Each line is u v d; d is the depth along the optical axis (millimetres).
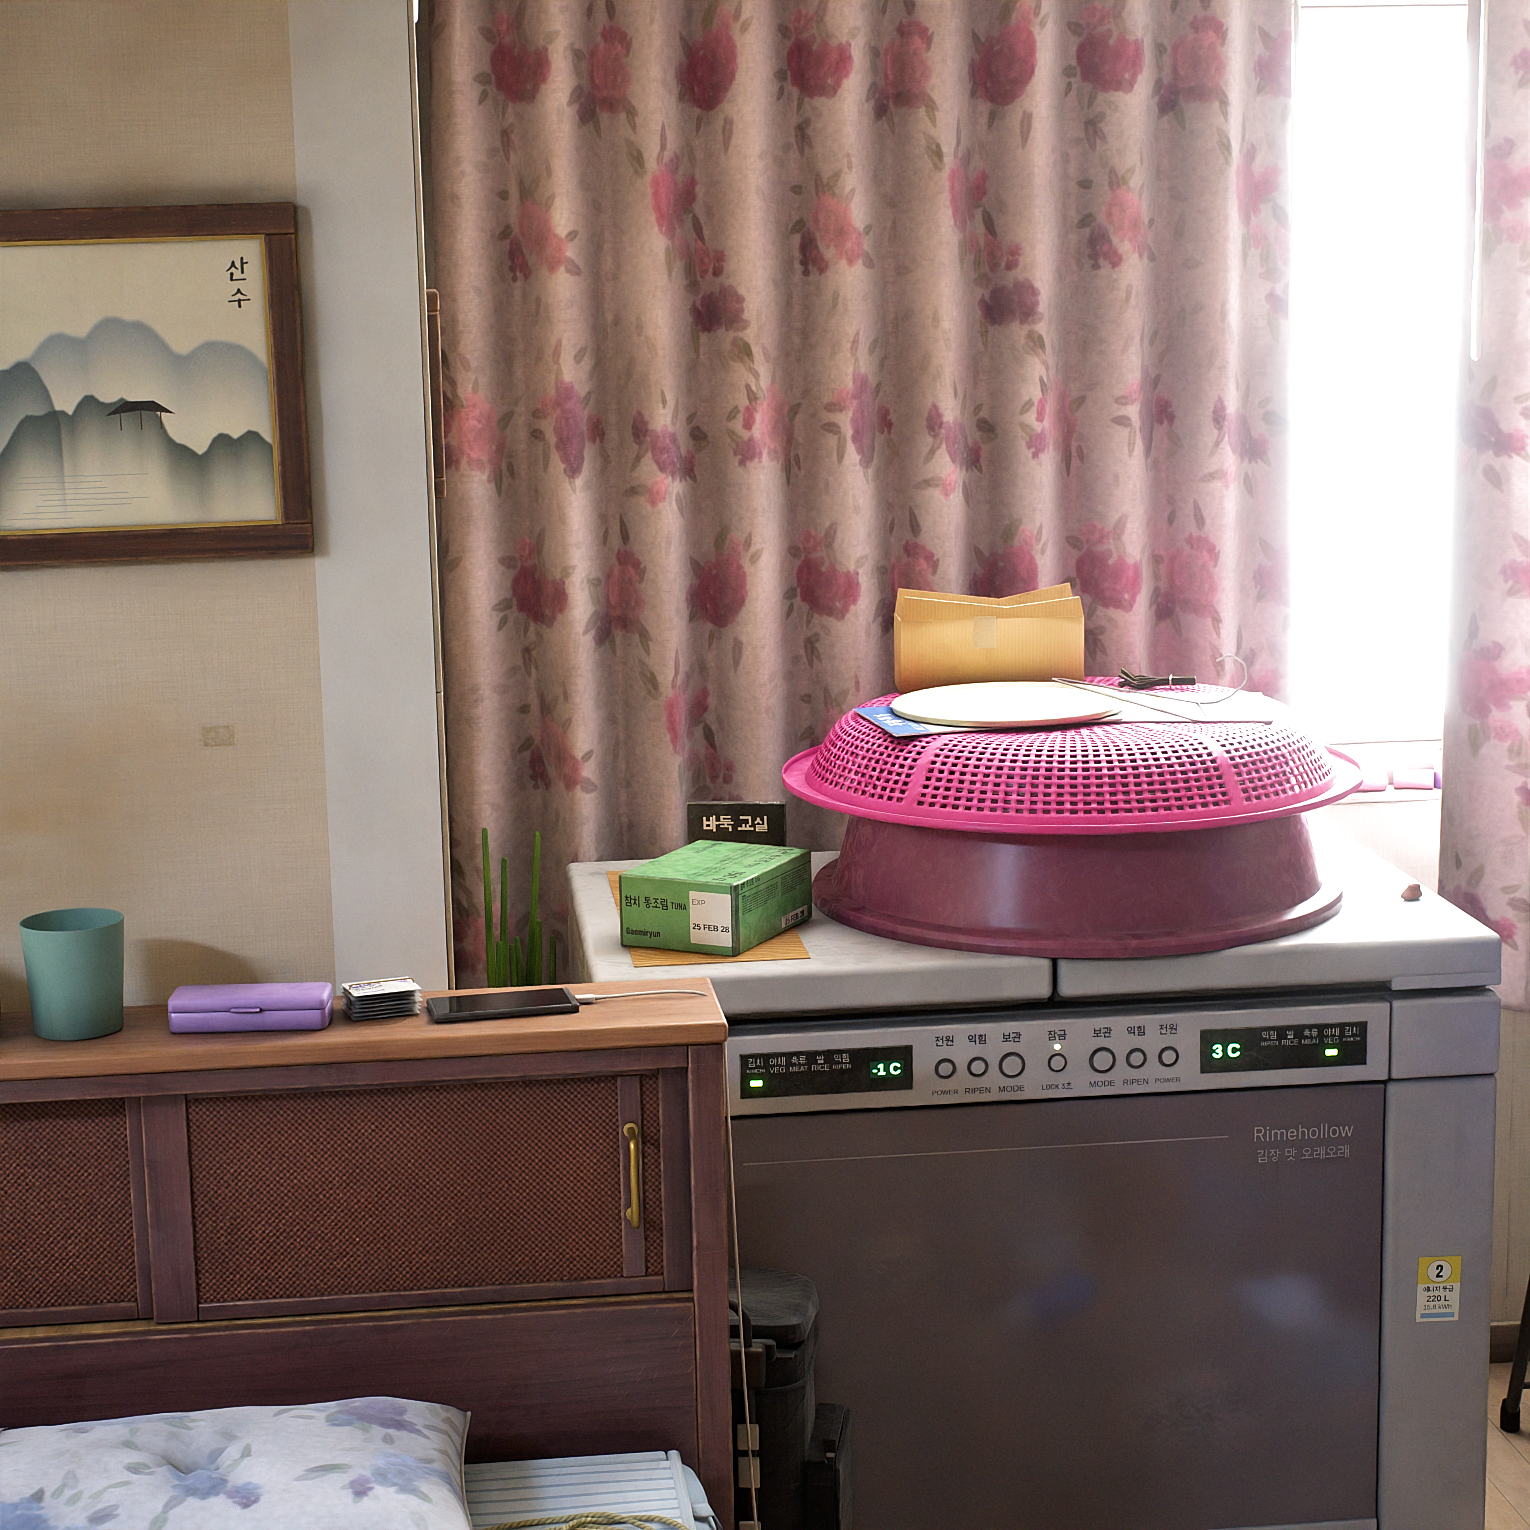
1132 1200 3582
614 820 4178
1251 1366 3641
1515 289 4143
